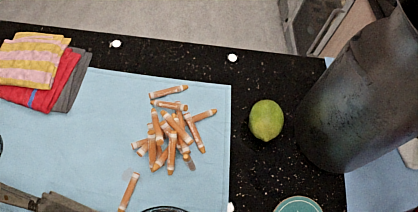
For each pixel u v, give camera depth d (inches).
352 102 11.53
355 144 12.23
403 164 15.66
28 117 17.52
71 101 18.42
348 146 12.69
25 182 14.76
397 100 9.57
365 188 14.87
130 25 75.04
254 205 14.70
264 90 19.68
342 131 12.60
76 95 18.72
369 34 11.48
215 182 15.57
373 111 10.51
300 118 16.72
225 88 19.67
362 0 36.15
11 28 22.39
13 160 15.56
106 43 21.79
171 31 74.26
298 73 20.66
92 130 17.32
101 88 19.28
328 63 21.27
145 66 20.62
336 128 12.95
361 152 12.36
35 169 15.34
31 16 75.98
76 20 75.52
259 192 15.19
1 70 17.90
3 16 75.70
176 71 20.46
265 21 77.95
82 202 14.43
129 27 74.60
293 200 14.62
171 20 76.69
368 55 10.91
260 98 19.27
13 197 12.20
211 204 14.71
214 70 20.63
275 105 16.71
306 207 14.30
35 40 20.00
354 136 12.01
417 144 16.01
